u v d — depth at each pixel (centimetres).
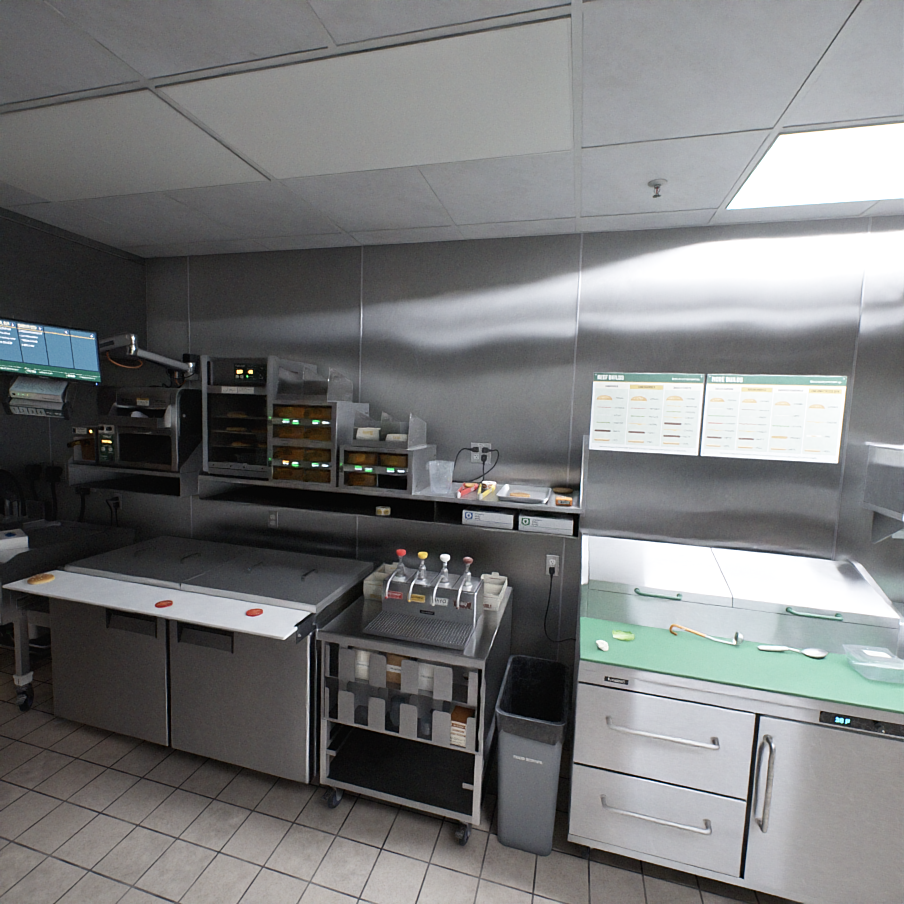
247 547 282.5
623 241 237.6
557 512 229.9
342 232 254.2
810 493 224.8
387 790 204.0
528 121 149.2
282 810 211.6
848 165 168.1
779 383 224.2
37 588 221.0
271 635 185.5
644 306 237.4
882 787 156.1
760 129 150.4
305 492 287.6
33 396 221.1
